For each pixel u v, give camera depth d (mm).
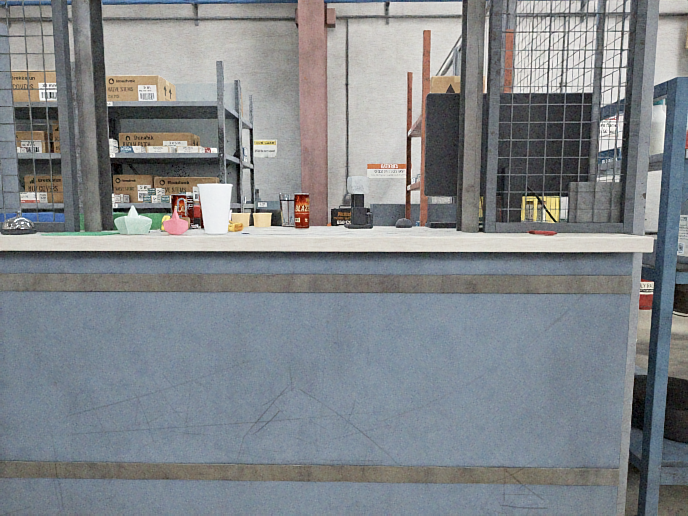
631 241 1239
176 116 3372
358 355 1360
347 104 5324
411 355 1356
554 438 1373
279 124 5388
